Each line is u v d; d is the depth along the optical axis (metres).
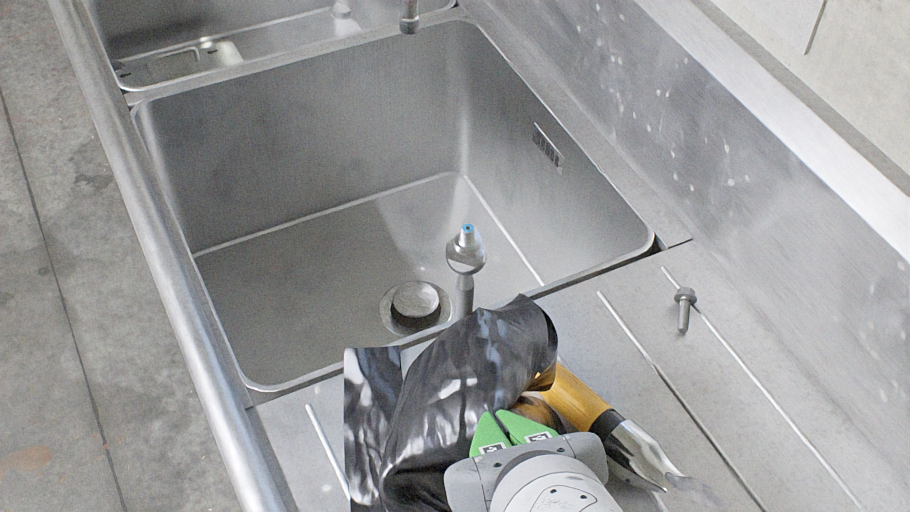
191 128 1.399
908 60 0.872
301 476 0.965
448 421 0.803
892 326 0.928
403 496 0.820
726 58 1.049
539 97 1.365
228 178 1.495
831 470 0.986
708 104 1.079
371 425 1.003
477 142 1.617
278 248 1.584
